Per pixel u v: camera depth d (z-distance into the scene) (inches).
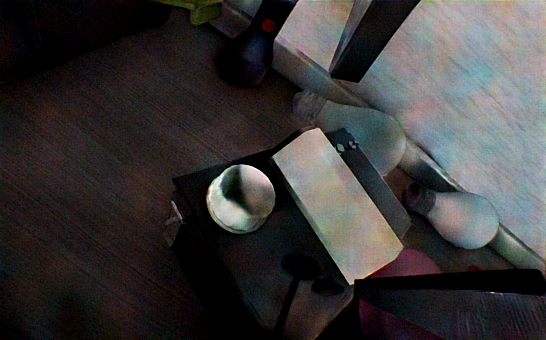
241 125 8.07
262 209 3.29
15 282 3.58
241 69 8.54
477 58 8.15
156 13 8.09
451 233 9.20
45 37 5.13
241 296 2.99
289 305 3.18
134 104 6.57
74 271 4.04
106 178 5.21
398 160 8.28
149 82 7.23
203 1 5.05
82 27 5.82
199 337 4.43
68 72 6.07
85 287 3.99
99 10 5.93
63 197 4.57
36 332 3.41
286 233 3.78
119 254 4.56
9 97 5.01
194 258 3.87
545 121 8.44
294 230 3.88
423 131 10.59
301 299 3.30
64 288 3.84
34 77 5.53
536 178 9.76
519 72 7.90
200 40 9.59
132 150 5.86
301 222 4.02
